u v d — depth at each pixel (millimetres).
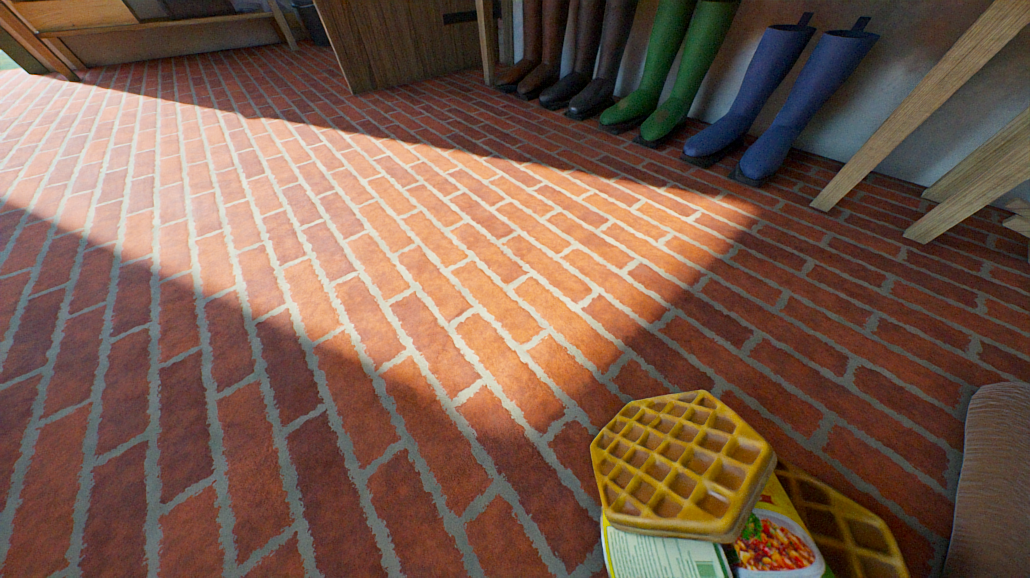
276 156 932
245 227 685
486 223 687
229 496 340
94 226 693
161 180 837
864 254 604
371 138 1018
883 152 588
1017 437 336
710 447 274
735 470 241
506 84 1323
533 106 1217
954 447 367
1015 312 503
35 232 679
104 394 422
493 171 852
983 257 594
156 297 544
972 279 555
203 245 643
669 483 261
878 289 541
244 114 1191
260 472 356
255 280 571
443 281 565
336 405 409
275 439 381
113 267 599
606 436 366
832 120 842
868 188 771
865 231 653
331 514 329
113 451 372
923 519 321
